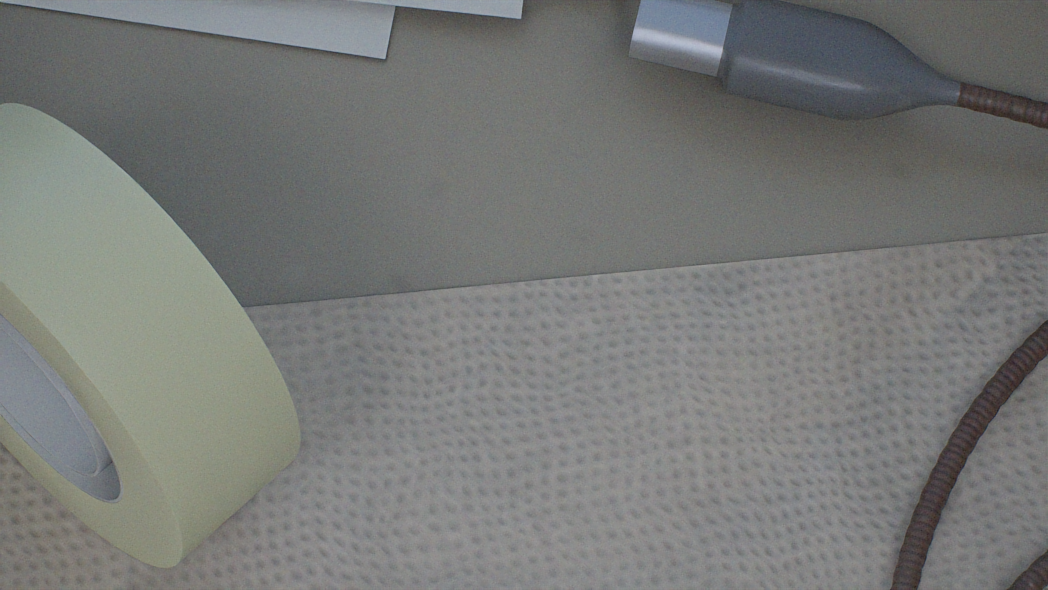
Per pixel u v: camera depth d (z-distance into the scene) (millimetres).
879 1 430
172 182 410
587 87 421
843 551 391
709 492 394
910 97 413
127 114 414
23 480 388
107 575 383
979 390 403
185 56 419
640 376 401
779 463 396
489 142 416
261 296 403
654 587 387
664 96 421
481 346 401
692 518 392
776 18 414
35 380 377
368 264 406
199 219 408
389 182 412
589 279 407
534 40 423
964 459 395
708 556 390
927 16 429
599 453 395
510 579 387
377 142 415
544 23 425
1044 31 429
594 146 416
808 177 416
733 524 392
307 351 399
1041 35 429
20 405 376
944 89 414
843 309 407
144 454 343
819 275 409
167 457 345
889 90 411
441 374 399
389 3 421
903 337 406
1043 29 430
